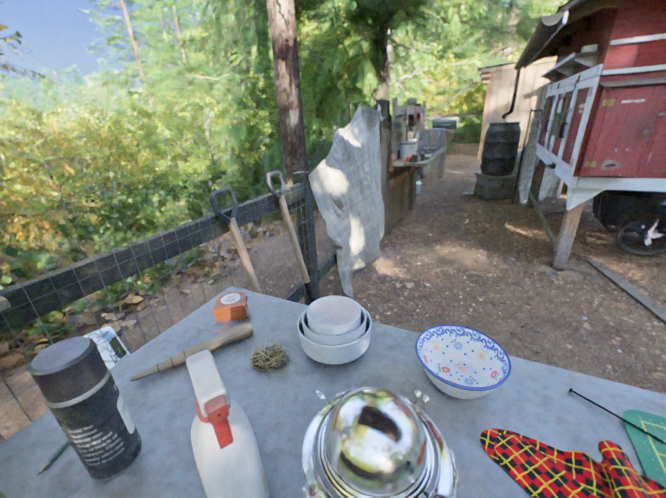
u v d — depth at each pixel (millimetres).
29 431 485
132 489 398
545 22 1825
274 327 696
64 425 363
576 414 461
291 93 3824
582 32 2575
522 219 3767
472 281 2463
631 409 460
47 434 478
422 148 4118
